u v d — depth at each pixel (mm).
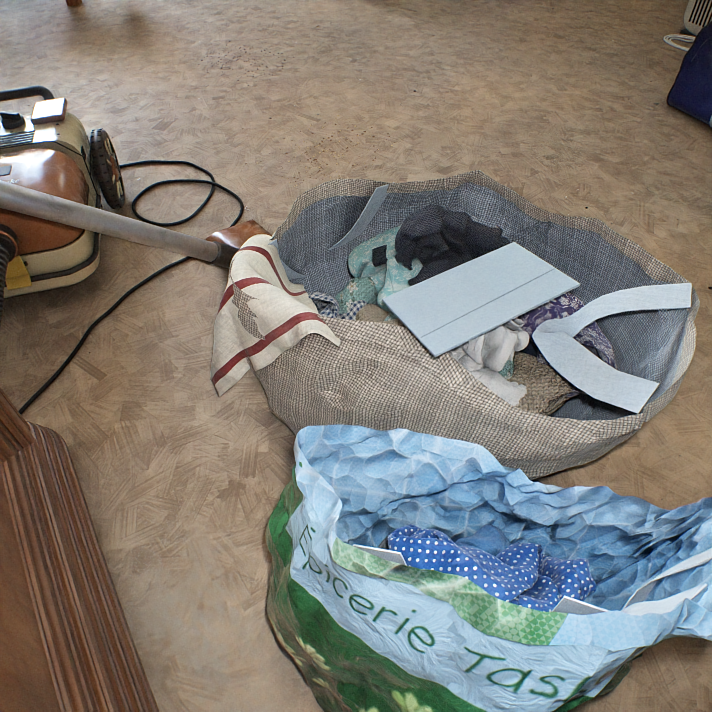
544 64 1722
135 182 1279
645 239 1150
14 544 505
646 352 690
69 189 930
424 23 1942
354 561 372
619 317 745
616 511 547
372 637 404
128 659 591
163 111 1506
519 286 597
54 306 1015
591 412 773
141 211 1205
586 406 785
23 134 1017
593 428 543
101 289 1045
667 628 314
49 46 1832
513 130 1441
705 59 1410
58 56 1772
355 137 1410
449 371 585
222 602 682
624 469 803
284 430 845
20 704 366
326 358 642
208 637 655
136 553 720
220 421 855
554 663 335
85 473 795
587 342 661
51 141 1006
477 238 694
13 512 537
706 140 1429
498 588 474
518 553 533
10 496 549
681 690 615
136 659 602
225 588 693
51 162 950
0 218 871
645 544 533
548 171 1314
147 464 806
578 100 1561
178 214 1197
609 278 739
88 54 1777
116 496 772
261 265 688
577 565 499
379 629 396
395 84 1612
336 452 551
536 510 578
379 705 453
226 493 777
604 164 1339
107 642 581
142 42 1835
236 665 636
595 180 1292
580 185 1277
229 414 863
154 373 915
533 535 634
